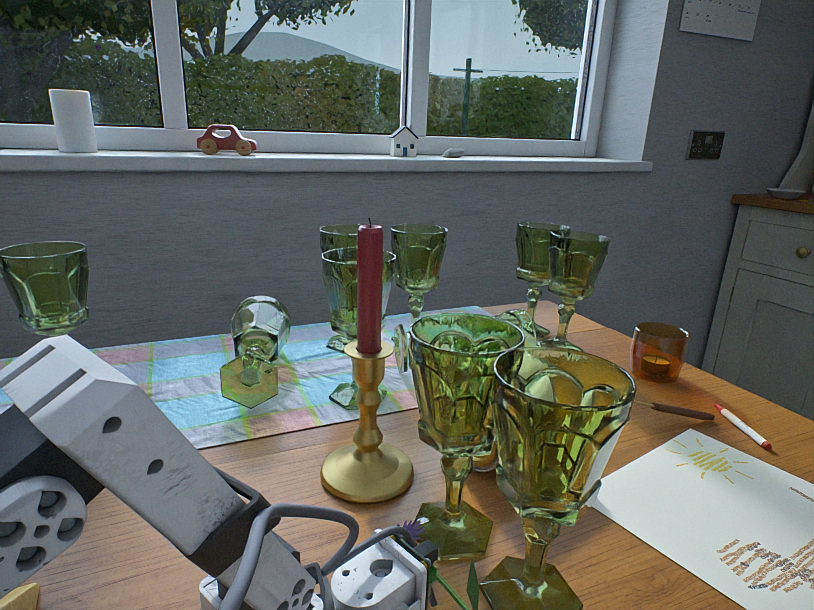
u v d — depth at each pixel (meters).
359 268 0.431
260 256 1.182
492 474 0.507
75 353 0.157
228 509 0.177
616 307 1.680
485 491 0.482
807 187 1.797
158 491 0.155
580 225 1.520
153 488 0.154
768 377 1.710
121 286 1.087
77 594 0.364
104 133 1.150
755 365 1.746
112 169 1.001
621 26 1.555
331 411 0.607
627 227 1.594
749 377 1.768
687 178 1.631
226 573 0.183
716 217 1.737
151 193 1.057
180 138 1.211
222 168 1.077
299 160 1.132
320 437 0.558
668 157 1.574
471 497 0.474
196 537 0.170
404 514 0.450
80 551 0.400
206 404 0.613
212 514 0.172
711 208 1.715
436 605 0.364
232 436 0.552
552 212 1.466
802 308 1.588
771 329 1.687
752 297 1.724
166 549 0.405
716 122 1.608
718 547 0.425
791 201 1.567
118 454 0.143
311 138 1.327
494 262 1.440
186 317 1.158
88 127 1.043
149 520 0.156
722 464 0.534
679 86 1.508
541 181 1.420
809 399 1.595
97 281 1.067
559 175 1.437
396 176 1.252
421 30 1.353
